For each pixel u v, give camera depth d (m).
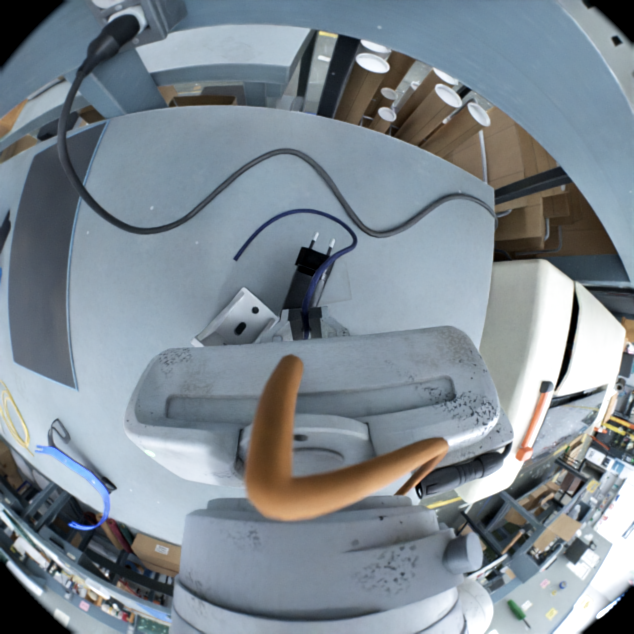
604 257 0.378
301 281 0.204
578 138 0.099
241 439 0.083
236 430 0.088
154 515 0.241
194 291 0.231
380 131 0.609
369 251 0.259
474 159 0.686
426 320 0.280
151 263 0.217
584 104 0.057
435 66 0.115
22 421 0.161
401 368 0.112
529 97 0.097
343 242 0.253
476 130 0.446
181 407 0.099
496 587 0.806
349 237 0.253
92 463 0.213
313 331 0.172
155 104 0.229
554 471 2.189
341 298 0.259
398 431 0.084
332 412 0.098
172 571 0.758
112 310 0.211
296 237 0.244
